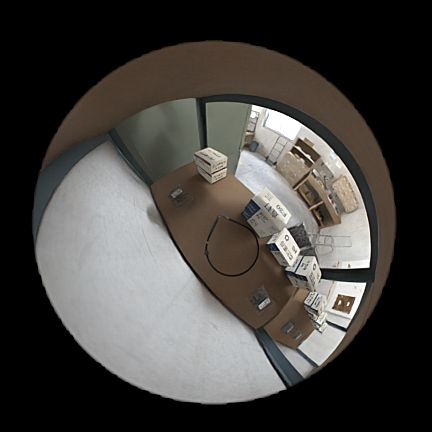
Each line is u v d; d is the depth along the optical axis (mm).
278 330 130
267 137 1833
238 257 276
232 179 385
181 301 111
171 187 369
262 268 260
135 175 254
